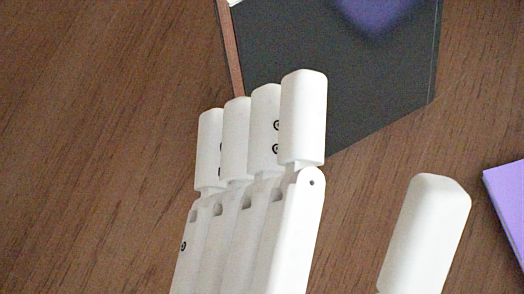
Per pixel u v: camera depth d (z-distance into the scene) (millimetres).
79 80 789
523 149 728
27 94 787
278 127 339
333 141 723
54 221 731
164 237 717
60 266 713
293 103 323
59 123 771
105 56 798
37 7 828
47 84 790
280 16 578
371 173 729
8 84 793
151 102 774
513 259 688
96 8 822
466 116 745
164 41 801
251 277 325
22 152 761
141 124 765
